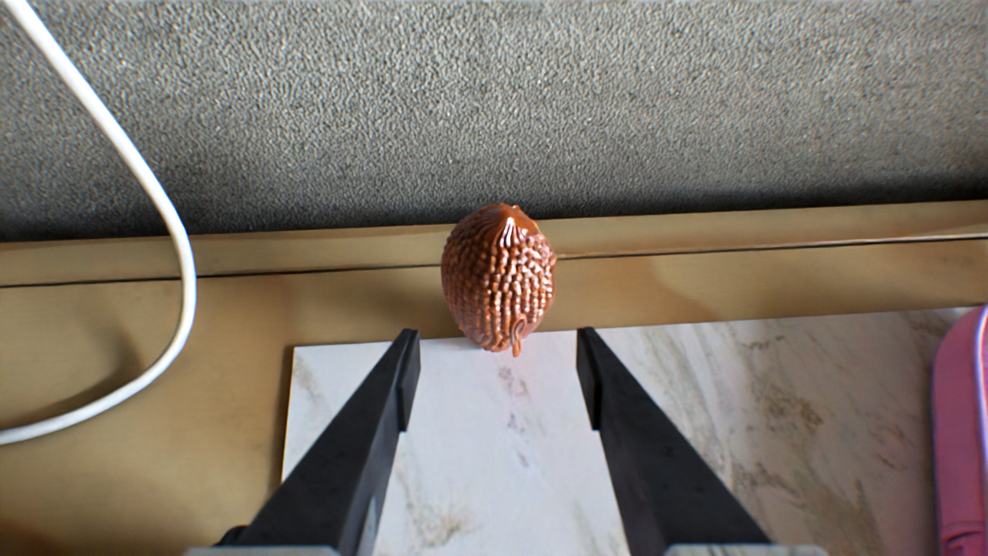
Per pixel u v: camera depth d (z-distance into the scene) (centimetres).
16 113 26.1
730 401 25.5
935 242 31.5
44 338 26.1
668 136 30.6
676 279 29.4
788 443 24.6
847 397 25.9
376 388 14.1
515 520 22.4
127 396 24.5
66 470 23.0
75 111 26.3
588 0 24.5
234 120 27.4
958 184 35.6
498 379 25.7
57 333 26.3
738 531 9.5
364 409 13.2
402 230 30.4
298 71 25.7
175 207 31.1
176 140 27.9
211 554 8.8
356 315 27.4
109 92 25.7
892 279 29.9
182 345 25.1
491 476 23.3
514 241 21.0
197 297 27.6
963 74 29.3
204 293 27.7
